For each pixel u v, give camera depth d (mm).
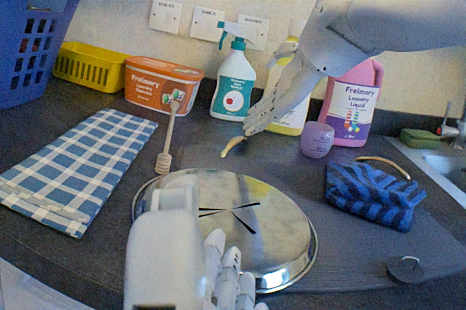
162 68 664
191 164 412
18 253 196
